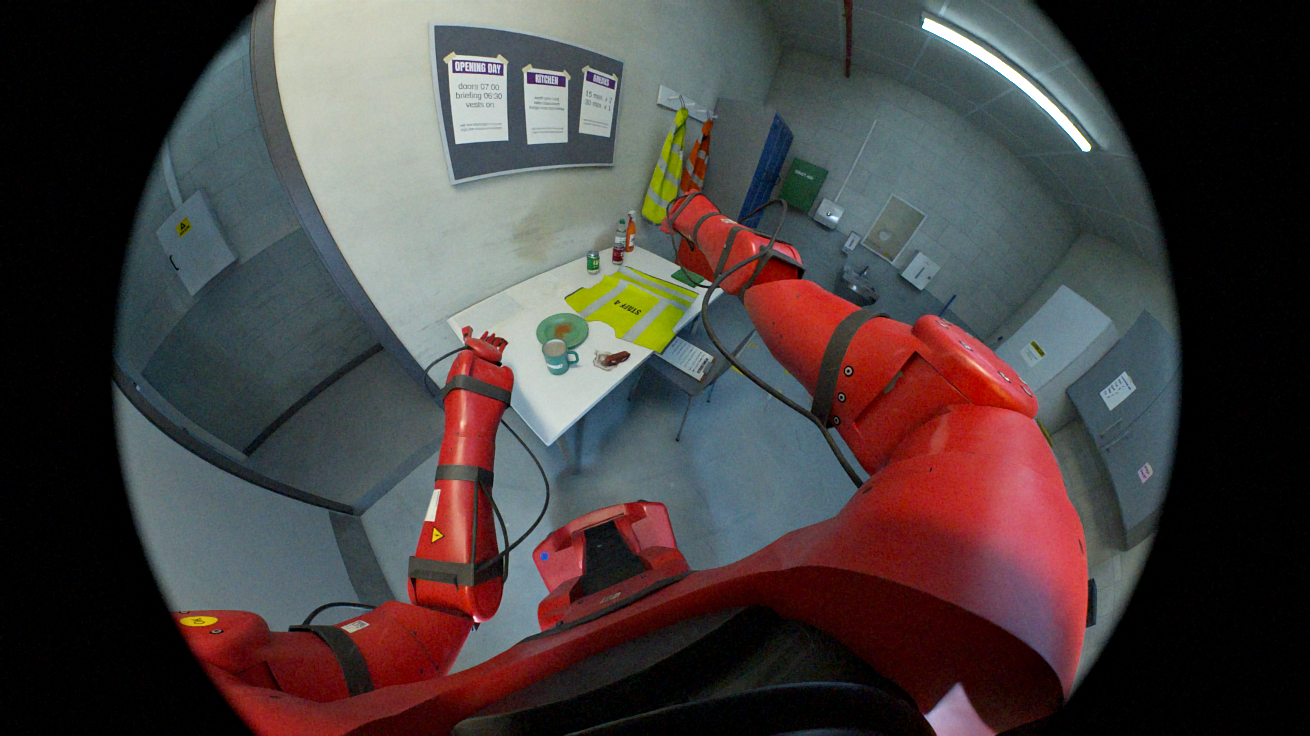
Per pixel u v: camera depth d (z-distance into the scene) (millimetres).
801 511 1228
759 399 1750
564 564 663
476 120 456
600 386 741
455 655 106
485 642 608
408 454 1041
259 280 441
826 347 159
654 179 1190
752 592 68
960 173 845
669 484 1258
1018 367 659
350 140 241
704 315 193
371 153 306
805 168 1667
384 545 716
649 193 1264
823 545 52
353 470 868
